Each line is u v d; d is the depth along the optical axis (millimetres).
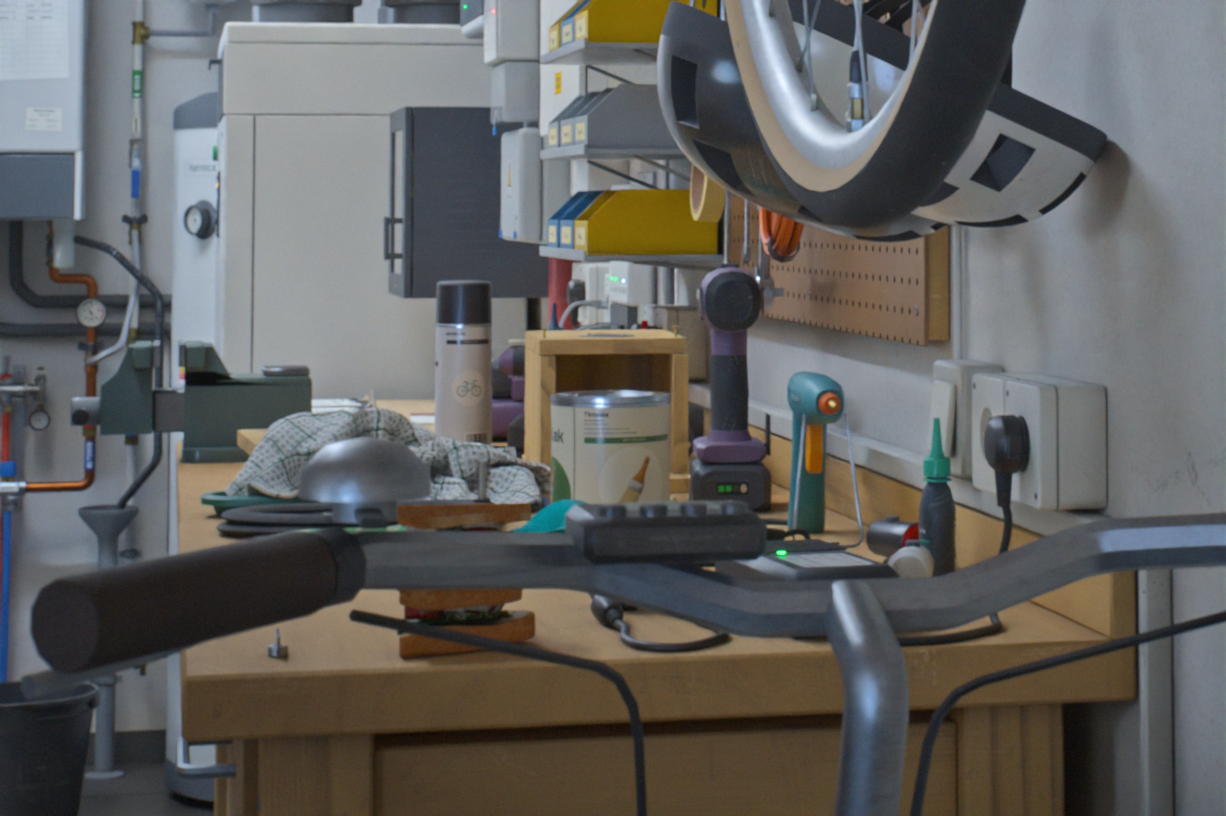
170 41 6180
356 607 2033
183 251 5727
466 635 1113
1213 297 1757
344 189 4862
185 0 6194
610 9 3235
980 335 2261
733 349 2683
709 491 2636
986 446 1982
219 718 1741
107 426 3197
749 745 1874
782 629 1126
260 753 1816
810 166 1381
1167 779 1810
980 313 2262
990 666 1852
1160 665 1814
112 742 5919
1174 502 1821
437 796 1827
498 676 1781
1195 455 1785
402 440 2772
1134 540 1162
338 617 1984
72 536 6062
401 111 4576
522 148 4155
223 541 2436
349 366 4842
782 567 1901
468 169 4523
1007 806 1895
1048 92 2094
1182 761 1800
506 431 3441
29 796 5439
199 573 960
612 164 4001
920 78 1170
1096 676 1867
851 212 1301
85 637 915
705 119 2135
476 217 4521
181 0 6192
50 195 5773
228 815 2233
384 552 1049
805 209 2158
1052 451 1942
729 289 2634
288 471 2653
